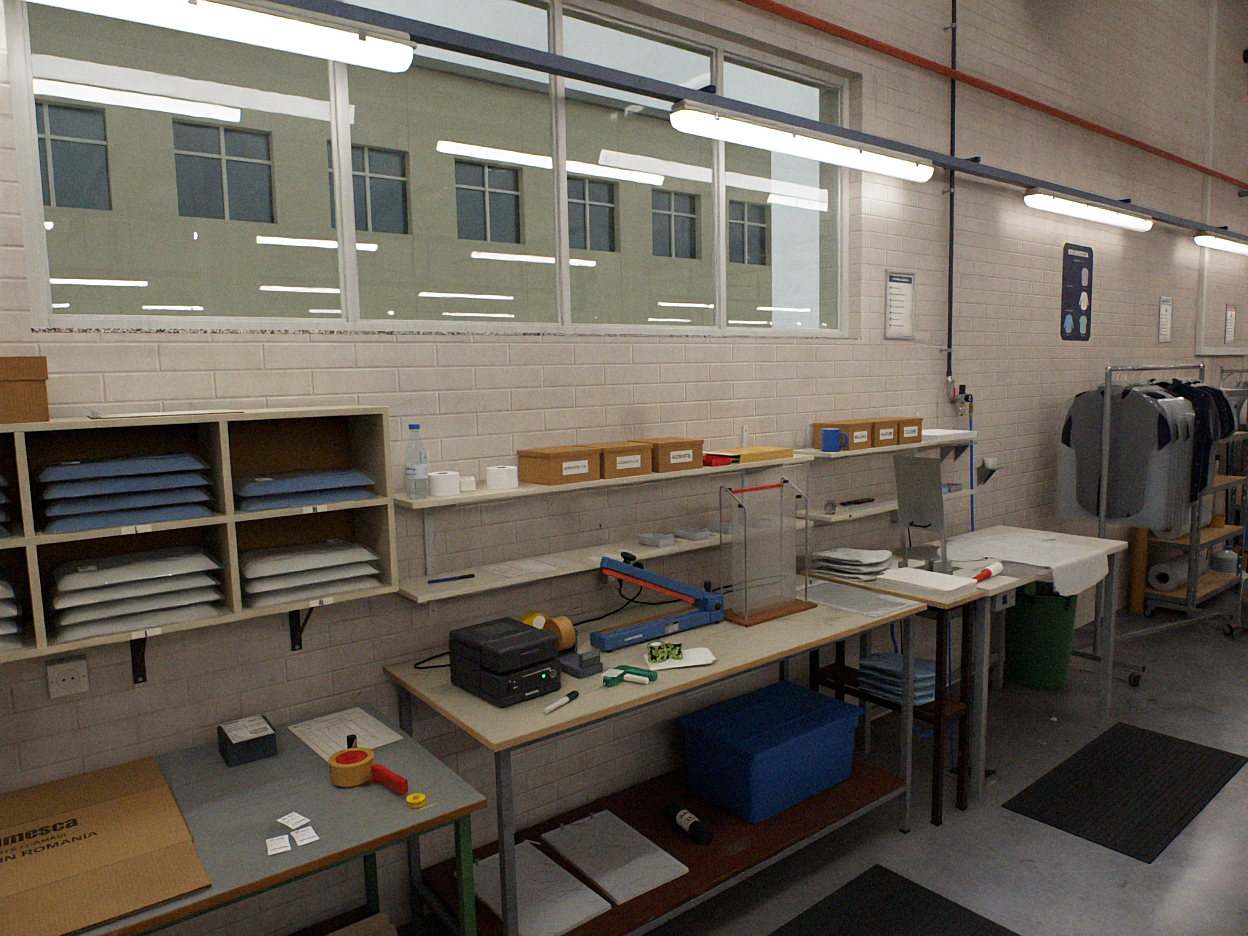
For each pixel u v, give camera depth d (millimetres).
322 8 2145
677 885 2507
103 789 1952
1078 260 5156
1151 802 3290
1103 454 4506
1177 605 5537
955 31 4070
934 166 3805
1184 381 5002
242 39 2052
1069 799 3343
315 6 2134
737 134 3059
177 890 1554
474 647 2235
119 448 2071
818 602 3077
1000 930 2567
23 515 1736
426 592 2404
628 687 2306
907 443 3776
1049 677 4494
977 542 4057
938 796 3174
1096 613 4608
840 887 2818
